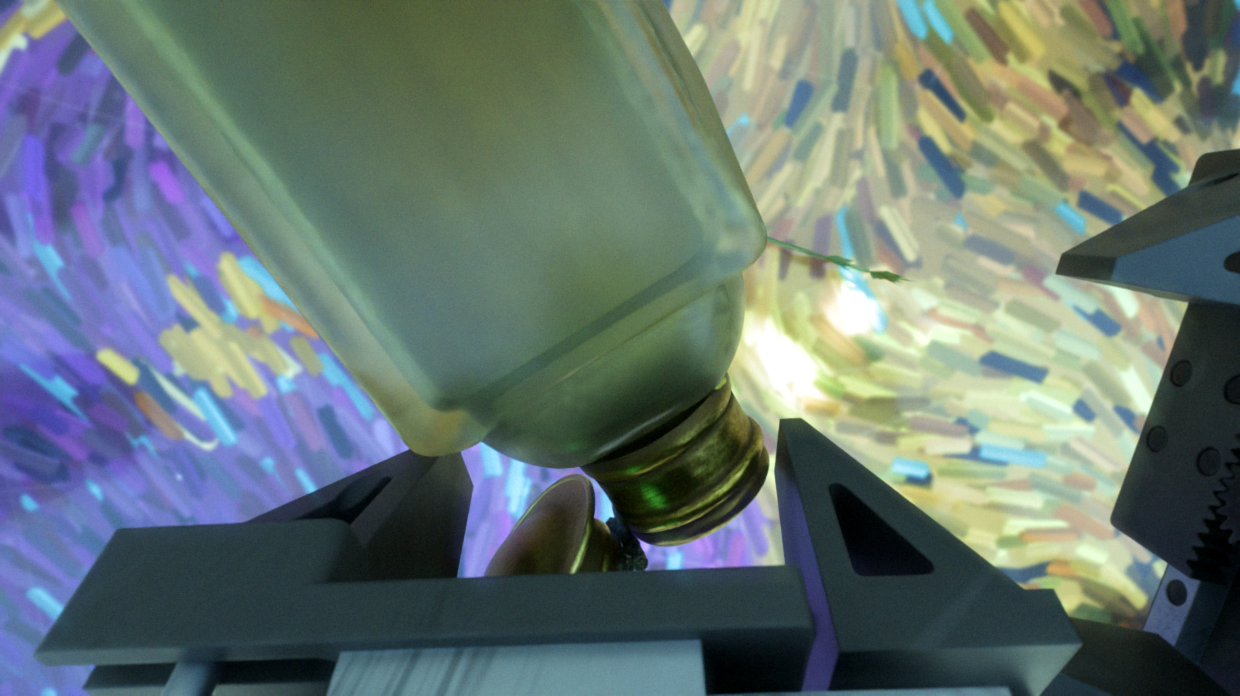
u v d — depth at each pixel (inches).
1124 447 15.82
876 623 3.62
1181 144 15.03
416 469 4.47
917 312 15.13
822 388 15.21
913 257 14.97
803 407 15.23
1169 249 4.27
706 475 4.78
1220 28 14.77
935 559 3.88
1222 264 4.24
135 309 14.10
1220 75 14.89
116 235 13.90
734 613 2.73
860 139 14.58
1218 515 5.27
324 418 14.61
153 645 2.86
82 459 14.41
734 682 3.04
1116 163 14.99
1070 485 15.85
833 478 4.42
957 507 15.75
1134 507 6.08
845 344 15.11
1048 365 15.46
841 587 3.80
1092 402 15.64
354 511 4.27
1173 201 5.07
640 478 4.79
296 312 14.31
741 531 15.50
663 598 2.80
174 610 2.98
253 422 14.53
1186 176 15.12
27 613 14.74
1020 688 3.83
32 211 13.75
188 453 14.53
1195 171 5.69
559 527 5.15
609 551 5.15
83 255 13.91
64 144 13.63
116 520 14.61
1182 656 5.22
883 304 15.06
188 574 3.11
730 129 14.39
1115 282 4.39
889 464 15.52
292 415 14.56
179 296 14.12
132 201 13.84
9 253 13.82
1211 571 5.39
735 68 14.25
